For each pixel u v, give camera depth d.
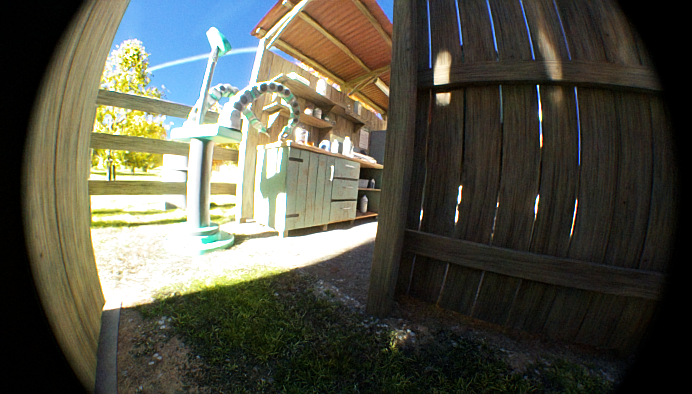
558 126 0.446
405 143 0.669
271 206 1.713
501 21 0.511
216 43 1.034
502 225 0.575
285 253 1.322
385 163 0.718
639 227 0.268
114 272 0.563
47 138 0.132
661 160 0.212
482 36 0.569
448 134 0.691
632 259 0.276
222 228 1.628
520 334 0.547
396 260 0.729
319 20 1.704
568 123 0.422
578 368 0.294
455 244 0.643
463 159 0.685
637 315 0.229
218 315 0.583
